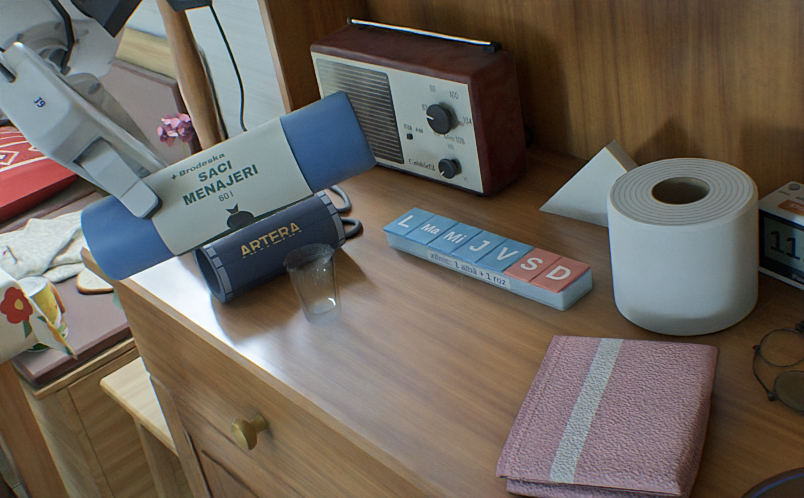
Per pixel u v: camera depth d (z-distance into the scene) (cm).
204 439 117.8
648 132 100.7
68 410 172.7
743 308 81.3
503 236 99.6
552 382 75.7
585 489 68.2
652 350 76.7
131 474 184.5
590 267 92.4
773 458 69.4
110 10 71.5
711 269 78.2
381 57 107.4
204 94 113.7
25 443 146.2
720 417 73.6
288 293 98.1
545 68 107.7
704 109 94.2
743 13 86.5
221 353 93.3
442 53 105.1
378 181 114.1
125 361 176.9
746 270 79.9
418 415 79.8
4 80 62.3
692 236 76.8
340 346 89.3
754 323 81.6
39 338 137.3
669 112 97.5
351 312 93.4
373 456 77.7
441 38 107.2
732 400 74.8
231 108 171.6
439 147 106.8
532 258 91.2
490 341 86.0
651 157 101.9
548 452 69.9
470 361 84.2
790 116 87.5
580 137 108.4
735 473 68.9
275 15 118.7
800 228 81.1
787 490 64.7
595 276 91.1
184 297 101.0
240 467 112.1
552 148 112.5
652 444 68.6
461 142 104.1
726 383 76.4
